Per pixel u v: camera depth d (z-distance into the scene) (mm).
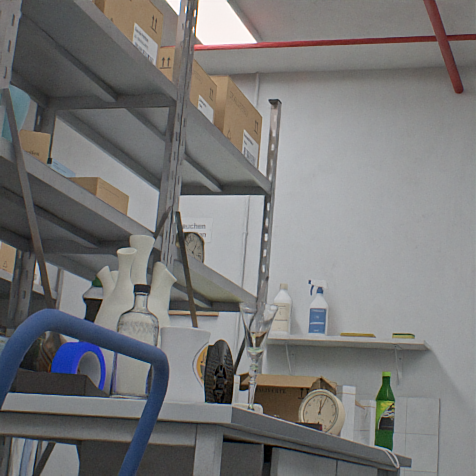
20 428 1792
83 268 3142
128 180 5510
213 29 4924
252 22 4901
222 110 3323
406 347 4831
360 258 5075
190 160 3415
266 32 4997
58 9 2395
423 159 5133
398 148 5181
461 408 4761
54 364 2006
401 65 5260
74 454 5168
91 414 1745
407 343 4705
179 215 2797
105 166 5568
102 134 3247
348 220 5143
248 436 1874
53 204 2453
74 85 2855
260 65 5393
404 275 4997
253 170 3442
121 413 1732
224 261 5249
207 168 3515
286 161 5313
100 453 2112
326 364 4974
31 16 2442
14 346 1220
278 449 2038
